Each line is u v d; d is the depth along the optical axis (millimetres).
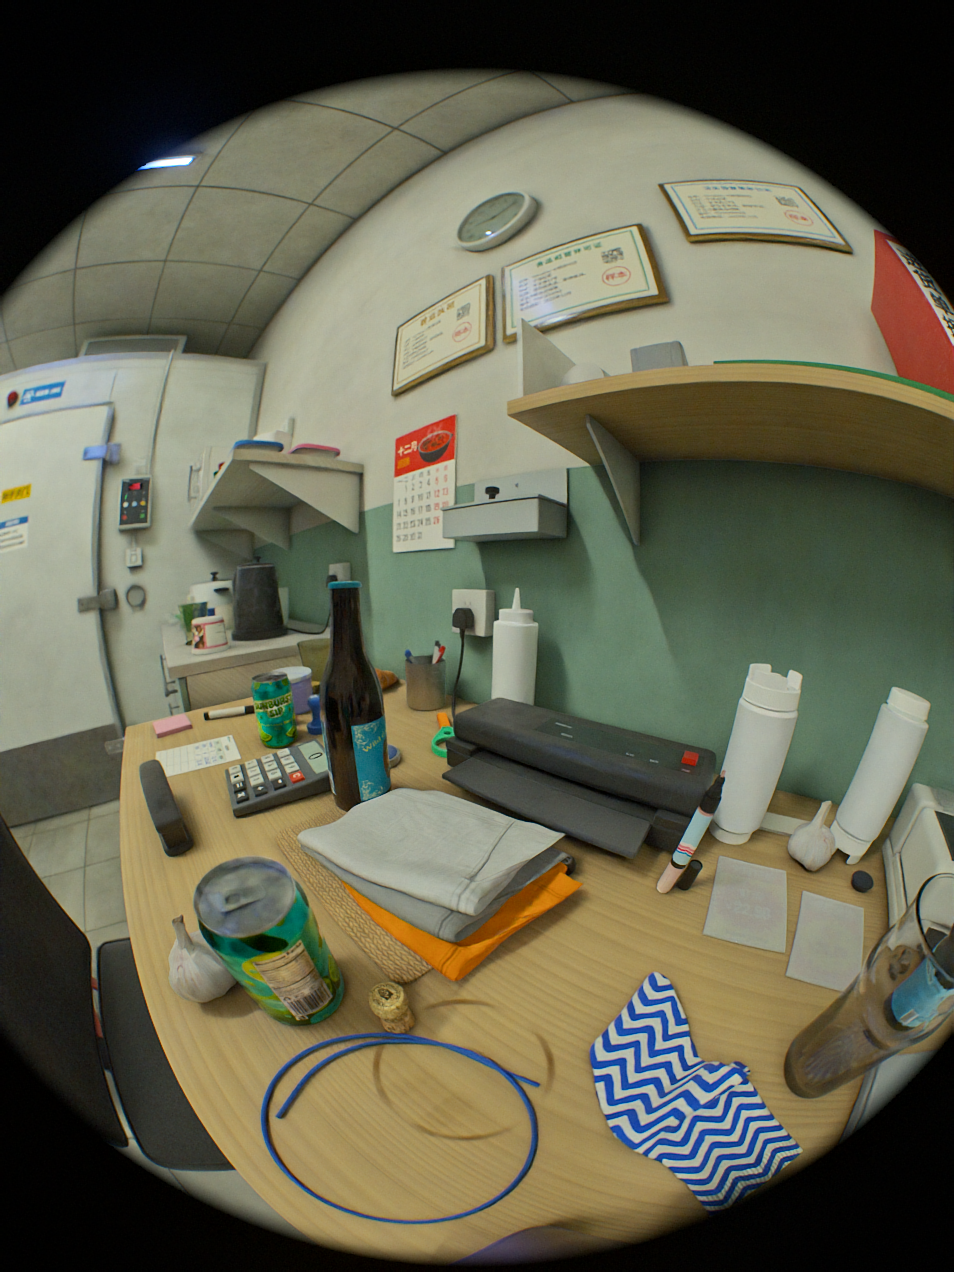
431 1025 158
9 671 718
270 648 813
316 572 1176
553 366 377
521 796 374
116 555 1164
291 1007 131
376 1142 68
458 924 213
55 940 161
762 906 215
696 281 276
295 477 777
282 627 993
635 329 380
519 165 289
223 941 113
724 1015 130
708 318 298
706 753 357
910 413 87
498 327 534
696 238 218
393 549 854
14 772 724
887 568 245
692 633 457
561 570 580
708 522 409
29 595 774
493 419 600
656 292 318
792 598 352
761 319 244
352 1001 169
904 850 153
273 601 945
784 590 358
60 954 152
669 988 160
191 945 144
